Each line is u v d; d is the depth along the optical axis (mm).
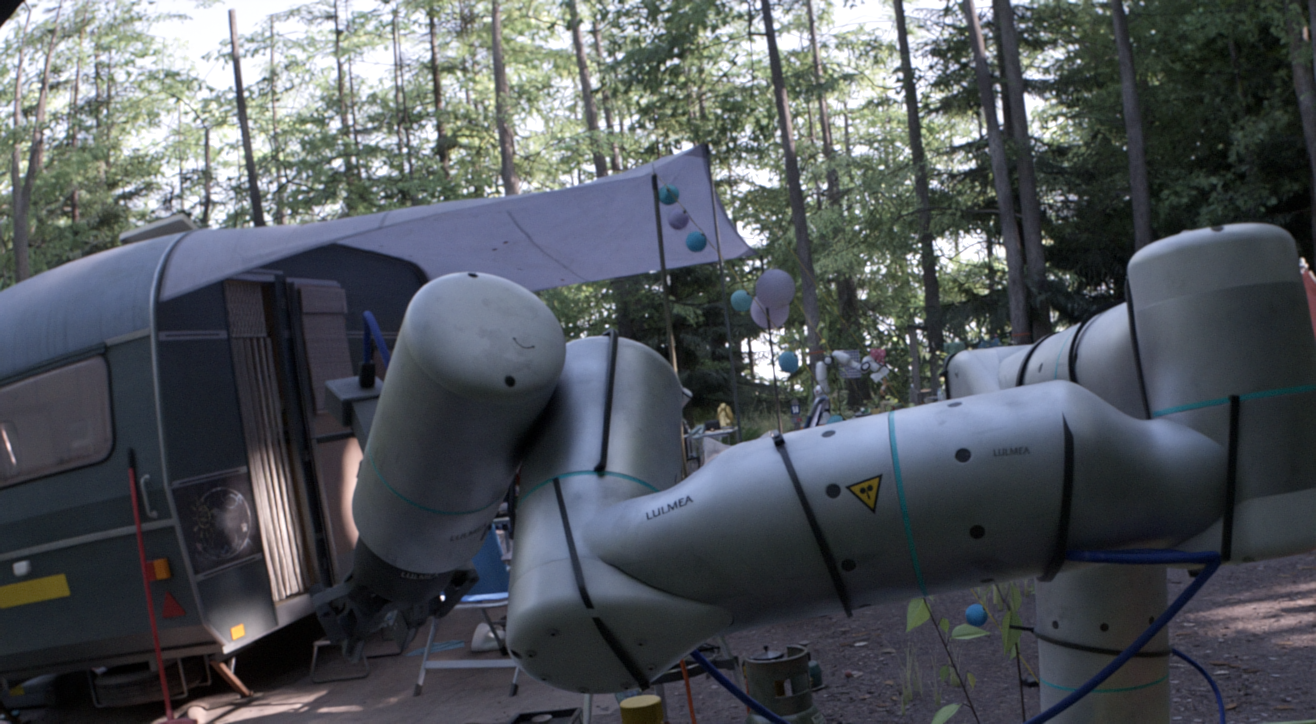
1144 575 1004
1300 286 579
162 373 4735
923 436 597
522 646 634
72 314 4656
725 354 24718
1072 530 591
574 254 7127
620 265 7517
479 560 5130
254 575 5537
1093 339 736
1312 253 17130
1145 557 592
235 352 5483
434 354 610
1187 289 576
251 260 4601
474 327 628
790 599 629
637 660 653
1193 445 592
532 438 684
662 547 616
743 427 20812
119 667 5635
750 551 611
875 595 631
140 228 5971
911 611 2388
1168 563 594
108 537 4888
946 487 589
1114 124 18260
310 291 5979
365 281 6893
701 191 6579
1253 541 594
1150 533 604
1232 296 567
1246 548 597
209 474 5134
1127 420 604
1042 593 1046
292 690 5793
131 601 5037
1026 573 622
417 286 7726
